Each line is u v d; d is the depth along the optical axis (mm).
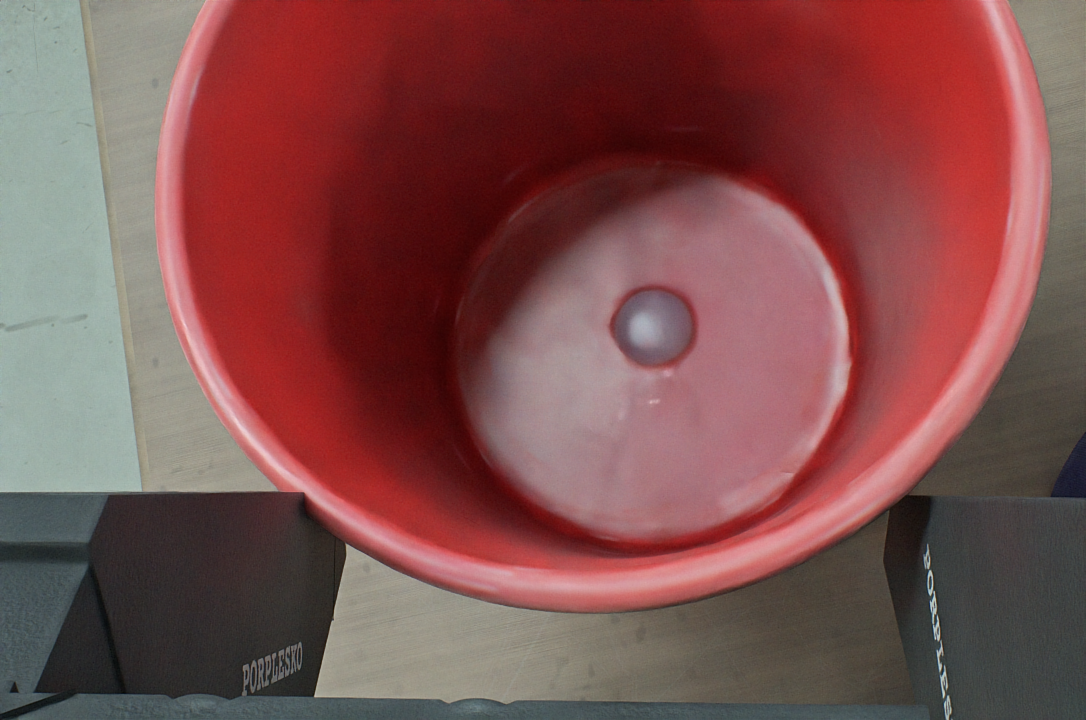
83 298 970
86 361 958
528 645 261
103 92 304
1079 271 260
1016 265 166
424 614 265
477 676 261
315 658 179
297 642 169
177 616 122
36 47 1025
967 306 175
